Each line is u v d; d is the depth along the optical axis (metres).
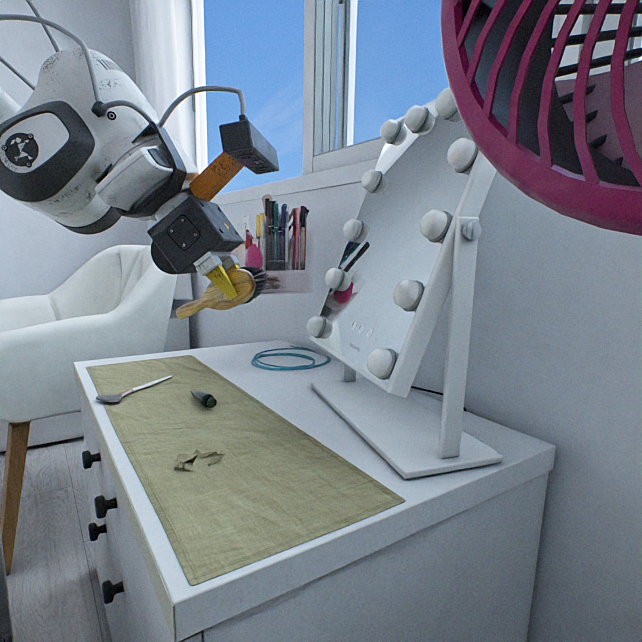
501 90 0.258
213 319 1.872
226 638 0.385
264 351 1.154
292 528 0.437
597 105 0.259
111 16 2.096
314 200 1.157
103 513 0.614
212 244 0.466
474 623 0.607
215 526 0.439
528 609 0.688
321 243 1.148
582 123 0.181
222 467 0.555
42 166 0.435
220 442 0.625
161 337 1.282
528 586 0.675
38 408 1.049
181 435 0.645
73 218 0.521
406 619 0.521
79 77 0.451
